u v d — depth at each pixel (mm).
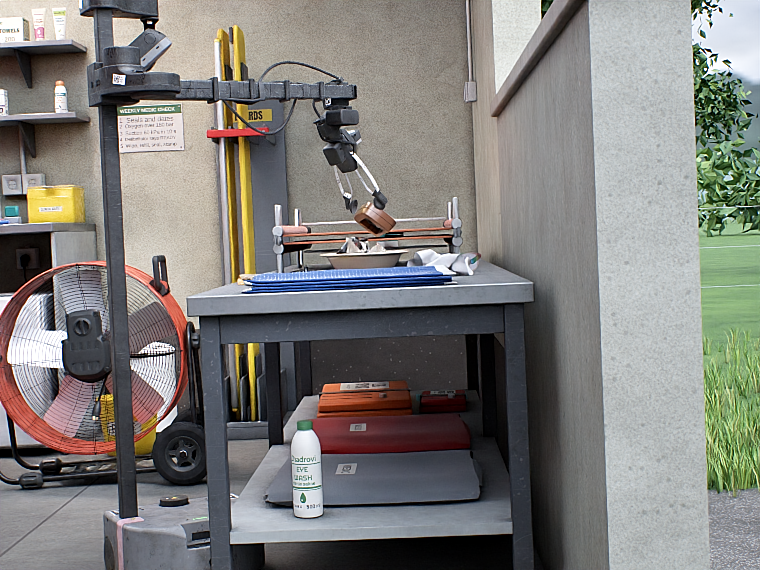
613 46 1858
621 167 1864
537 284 2823
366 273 2719
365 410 3947
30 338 4242
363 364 5450
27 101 5446
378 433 3456
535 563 3016
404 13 5387
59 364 4267
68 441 4372
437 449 3325
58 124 5447
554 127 2362
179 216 5448
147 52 3038
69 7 5425
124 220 5455
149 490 4099
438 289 2479
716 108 31482
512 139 3341
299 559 3148
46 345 4332
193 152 5435
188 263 5455
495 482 2910
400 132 5408
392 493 2735
